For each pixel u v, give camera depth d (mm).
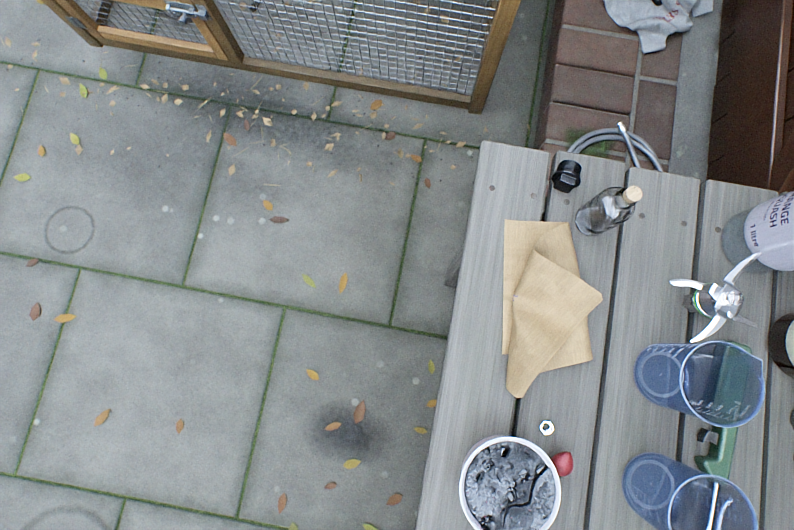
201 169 1289
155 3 1092
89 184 1282
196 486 1158
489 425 480
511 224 512
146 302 1230
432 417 1184
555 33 1238
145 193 1278
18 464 1170
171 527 1143
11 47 1347
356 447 1172
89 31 1276
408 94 1291
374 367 1204
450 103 1296
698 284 462
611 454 475
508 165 525
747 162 933
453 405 483
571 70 1162
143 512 1148
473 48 1347
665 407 483
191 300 1231
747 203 517
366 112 1315
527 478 443
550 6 1369
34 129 1308
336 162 1291
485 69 1094
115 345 1213
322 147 1298
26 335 1217
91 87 1328
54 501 1153
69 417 1184
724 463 456
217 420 1183
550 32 1355
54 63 1340
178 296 1233
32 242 1256
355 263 1246
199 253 1251
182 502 1152
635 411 482
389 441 1175
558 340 469
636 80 1160
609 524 465
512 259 506
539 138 1198
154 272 1243
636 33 1179
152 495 1155
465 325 496
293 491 1156
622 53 1169
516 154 527
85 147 1299
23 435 1178
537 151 527
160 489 1157
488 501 435
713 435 464
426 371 1202
